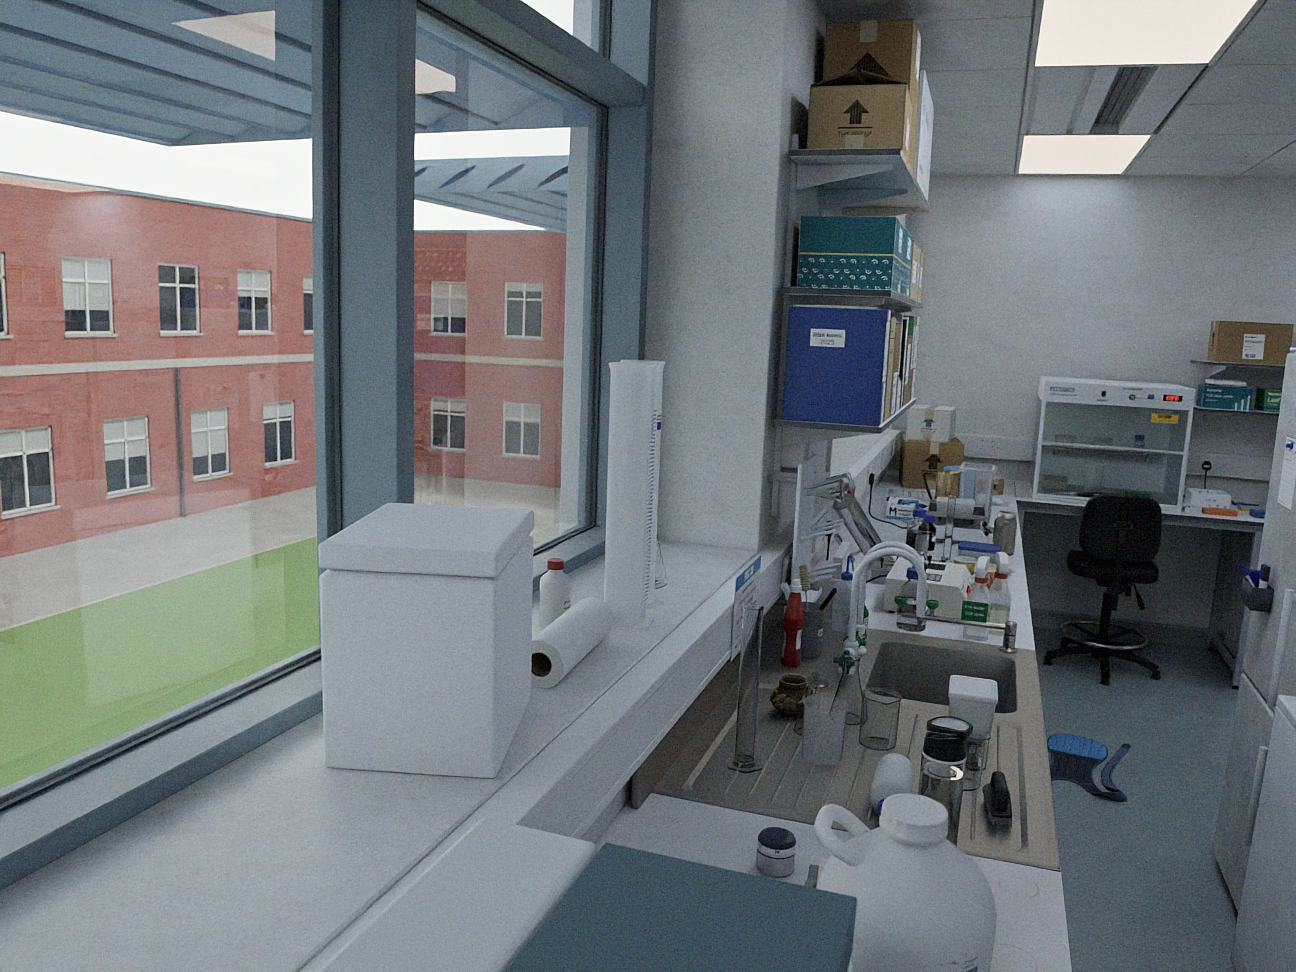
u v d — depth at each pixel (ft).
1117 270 17.943
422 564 4.027
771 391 8.555
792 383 8.426
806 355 8.349
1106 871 10.475
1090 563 16.578
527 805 3.996
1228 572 17.974
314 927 3.097
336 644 4.104
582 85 7.465
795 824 5.587
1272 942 7.783
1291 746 7.926
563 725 4.767
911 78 8.866
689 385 8.609
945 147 15.931
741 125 8.121
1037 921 4.692
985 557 9.048
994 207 18.516
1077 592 18.961
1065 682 16.302
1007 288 18.652
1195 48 9.726
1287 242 16.912
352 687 4.133
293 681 4.877
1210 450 17.840
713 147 8.228
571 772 4.370
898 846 2.897
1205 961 8.911
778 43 7.919
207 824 3.690
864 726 7.043
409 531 4.320
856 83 8.530
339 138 4.961
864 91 8.125
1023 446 18.793
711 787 6.035
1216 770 13.033
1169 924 9.502
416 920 2.459
